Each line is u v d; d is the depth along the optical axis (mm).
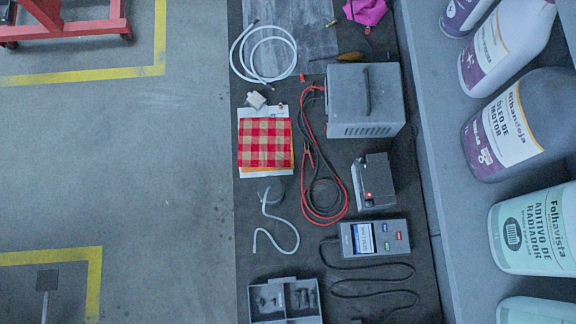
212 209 2085
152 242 2045
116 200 2109
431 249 1164
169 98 2262
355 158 1213
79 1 2452
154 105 2252
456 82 613
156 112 2241
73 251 2041
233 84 1289
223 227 2058
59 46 2369
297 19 1348
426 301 1099
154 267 2011
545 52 605
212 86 2277
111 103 2261
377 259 1132
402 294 1105
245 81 1291
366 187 1057
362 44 1319
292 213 1172
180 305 1960
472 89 583
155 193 2115
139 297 1974
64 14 2427
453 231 552
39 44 2376
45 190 2132
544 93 401
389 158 1204
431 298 1100
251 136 1235
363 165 1073
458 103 603
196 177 2134
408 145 1214
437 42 632
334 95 1120
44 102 2272
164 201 2102
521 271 486
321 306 1101
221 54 2331
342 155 1217
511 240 486
